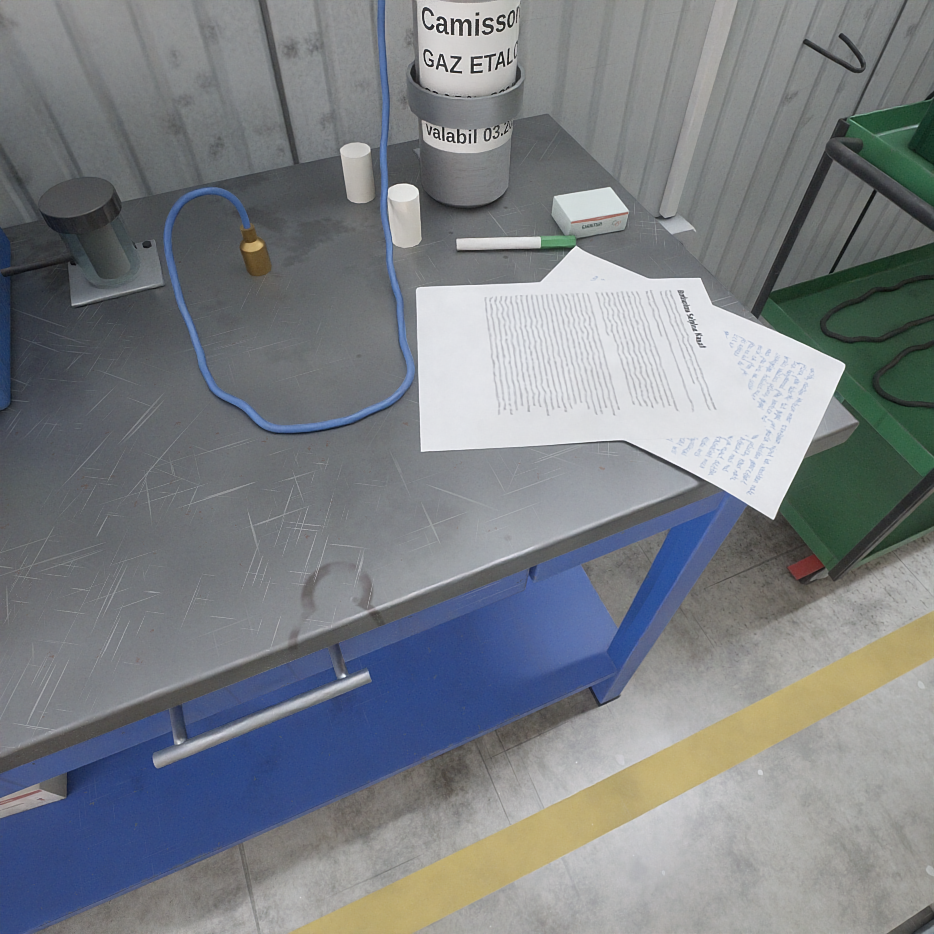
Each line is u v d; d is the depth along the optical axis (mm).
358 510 501
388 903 1073
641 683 1298
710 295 658
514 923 1059
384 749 1032
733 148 1097
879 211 1411
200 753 1023
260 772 1008
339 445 538
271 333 616
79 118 683
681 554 781
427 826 1142
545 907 1073
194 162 766
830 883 1096
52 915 891
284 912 1063
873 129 996
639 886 1092
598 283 664
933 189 870
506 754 1216
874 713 1266
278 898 1074
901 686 1298
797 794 1179
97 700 413
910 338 1220
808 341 1163
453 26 585
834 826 1148
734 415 562
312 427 541
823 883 1096
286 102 757
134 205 739
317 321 626
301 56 726
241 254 687
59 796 963
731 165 1125
